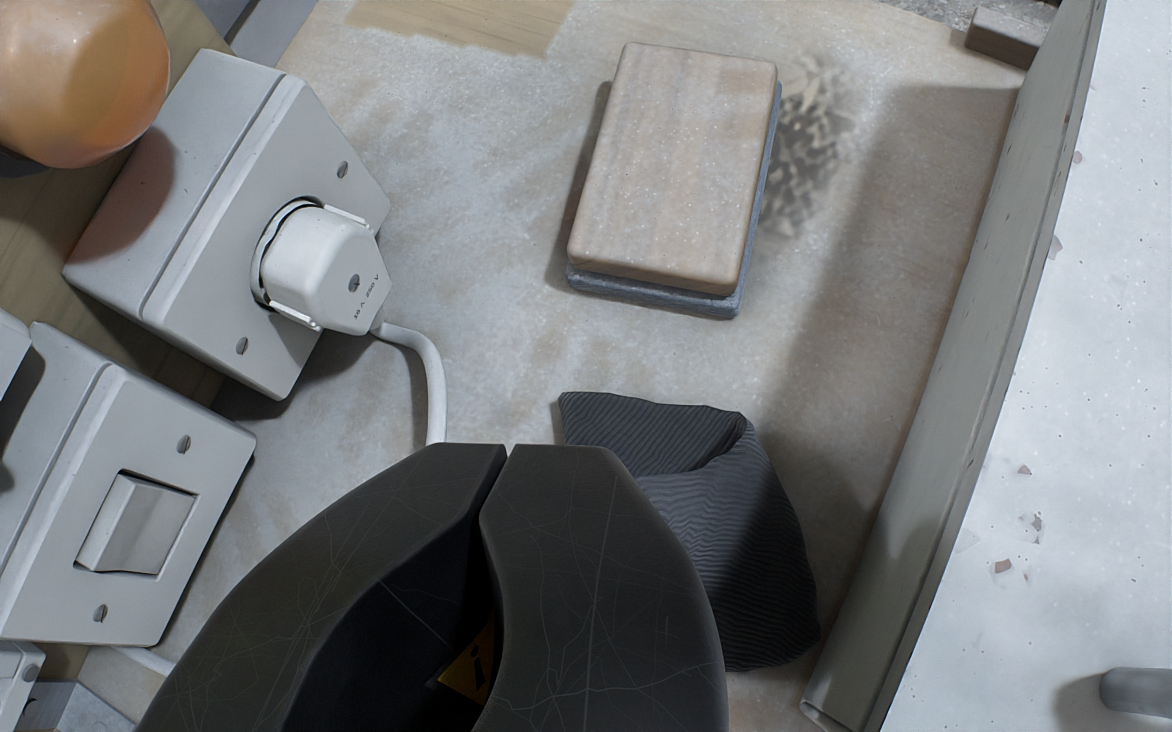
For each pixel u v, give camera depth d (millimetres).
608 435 306
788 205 338
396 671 116
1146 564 162
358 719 107
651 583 105
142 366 299
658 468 305
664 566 108
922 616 170
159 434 257
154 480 263
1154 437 169
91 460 232
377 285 296
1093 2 223
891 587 213
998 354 198
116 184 253
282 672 94
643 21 373
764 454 289
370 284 292
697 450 308
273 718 88
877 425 307
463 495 128
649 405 310
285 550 115
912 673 163
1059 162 206
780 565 283
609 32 374
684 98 325
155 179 251
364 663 108
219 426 285
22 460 229
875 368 313
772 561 282
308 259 263
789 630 282
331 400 339
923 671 163
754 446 284
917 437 277
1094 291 181
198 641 98
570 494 127
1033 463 172
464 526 124
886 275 323
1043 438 173
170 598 291
